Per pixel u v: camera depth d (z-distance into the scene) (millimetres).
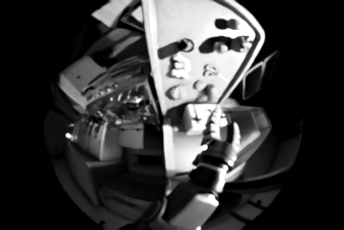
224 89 331
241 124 574
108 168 371
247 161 209
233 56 123
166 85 316
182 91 325
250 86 367
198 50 148
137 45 459
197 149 483
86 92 239
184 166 419
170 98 414
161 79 278
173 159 442
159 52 157
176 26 68
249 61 88
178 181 321
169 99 423
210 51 141
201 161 59
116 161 557
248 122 583
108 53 328
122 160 688
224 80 265
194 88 344
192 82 304
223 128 562
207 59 178
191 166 416
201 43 119
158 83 268
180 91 323
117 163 560
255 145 334
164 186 427
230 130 92
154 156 940
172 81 296
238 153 402
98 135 480
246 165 196
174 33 93
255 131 497
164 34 94
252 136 471
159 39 110
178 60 178
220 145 53
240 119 610
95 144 415
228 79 252
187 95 377
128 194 197
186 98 424
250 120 598
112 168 432
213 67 208
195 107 414
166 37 105
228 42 77
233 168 242
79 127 471
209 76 250
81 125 503
